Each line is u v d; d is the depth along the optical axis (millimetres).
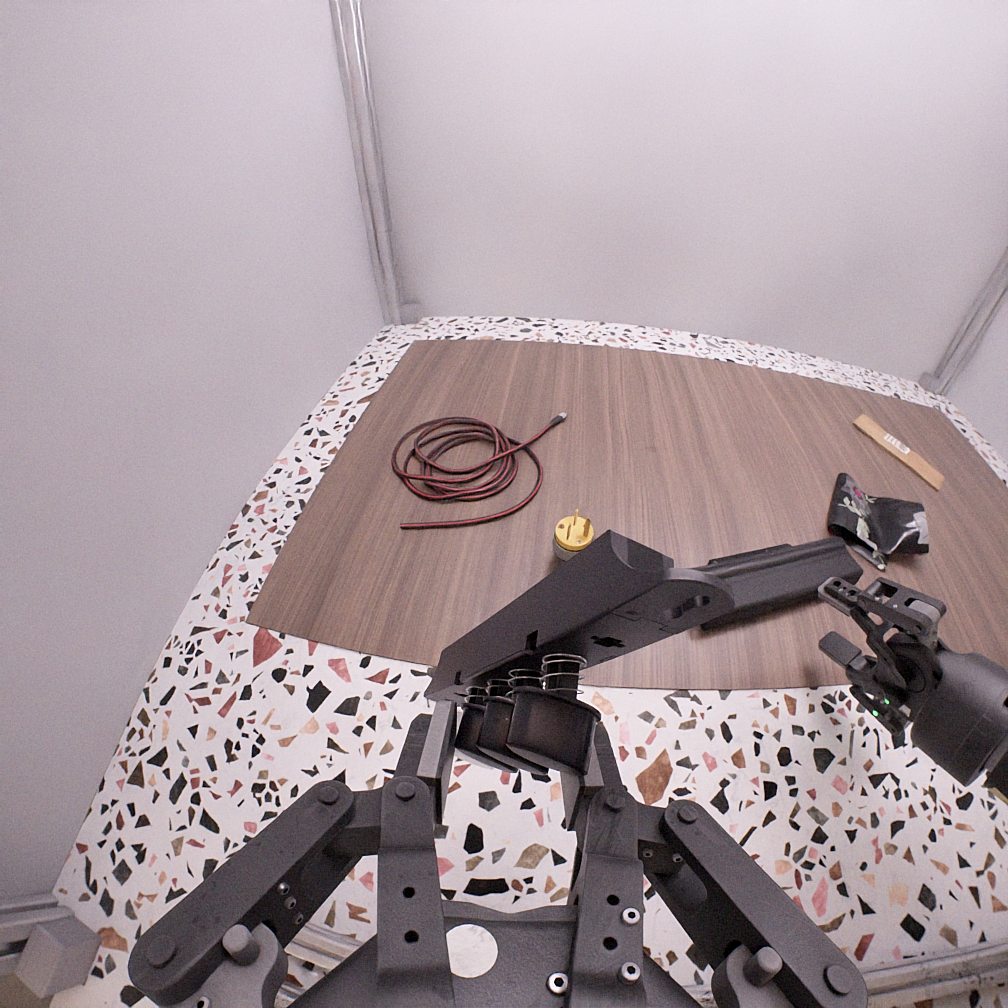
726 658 318
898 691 193
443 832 239
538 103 480
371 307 741
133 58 167
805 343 711
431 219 663
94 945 139
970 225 415
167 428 329
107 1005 120
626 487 462
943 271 494
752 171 495
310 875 69
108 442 260
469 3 361
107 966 135
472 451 511
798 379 643
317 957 158
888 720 212
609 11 351
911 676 179
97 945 141
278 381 506
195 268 317
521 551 407
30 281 163
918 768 219
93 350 229
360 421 568
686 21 341
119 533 280
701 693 302
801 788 234
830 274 587
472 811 251
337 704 306
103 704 247
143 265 255
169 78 202
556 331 752
